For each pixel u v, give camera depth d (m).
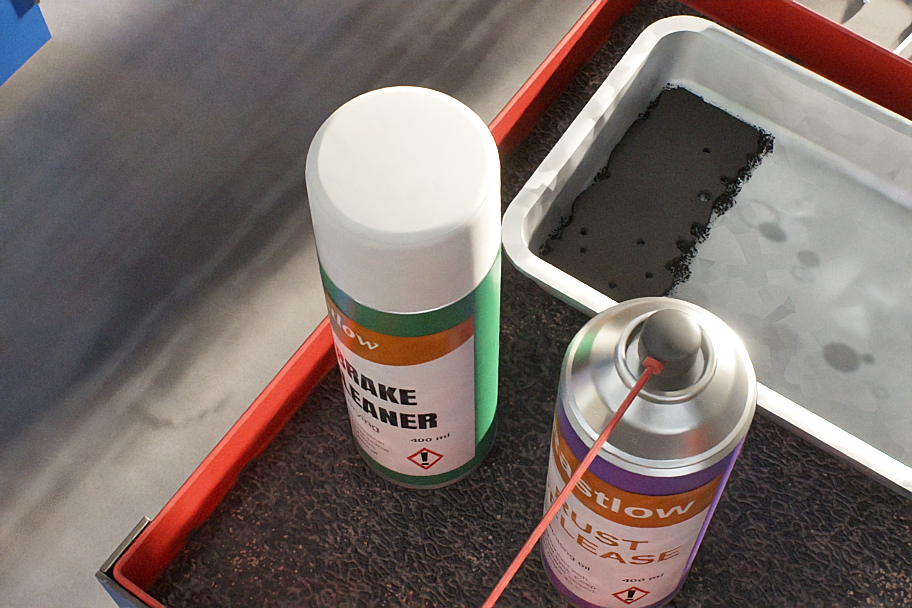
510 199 0.729
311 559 0.645
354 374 0.572
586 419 0.481
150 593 0.639
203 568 0.644
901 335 0.690
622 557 0.554
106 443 1.599
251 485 0.662
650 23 0.779
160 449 1.595
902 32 1.843
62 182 1.754
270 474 0.664
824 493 0.657
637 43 0.723
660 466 0.474
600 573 0.579
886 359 0.685
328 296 0.530
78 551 1.543
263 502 0.658
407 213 0.470
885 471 0.619
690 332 0.456
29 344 1.655
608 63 0.767
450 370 0.553
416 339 0.522
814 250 0.712
